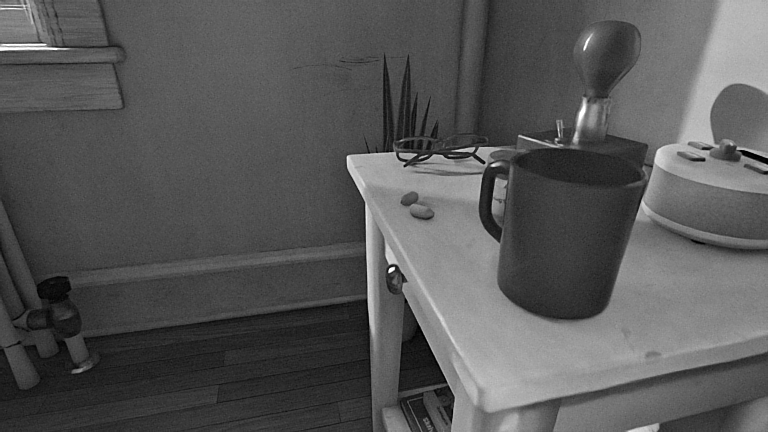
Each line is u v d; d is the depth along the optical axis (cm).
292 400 95.8
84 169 98.2
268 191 111.0
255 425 89.8
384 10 99.7
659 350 25.6
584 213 24.2
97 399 95.3
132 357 107.2
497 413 27.6
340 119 107.8
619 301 30.1
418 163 58.7
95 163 98.2
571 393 24.6
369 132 111.0
